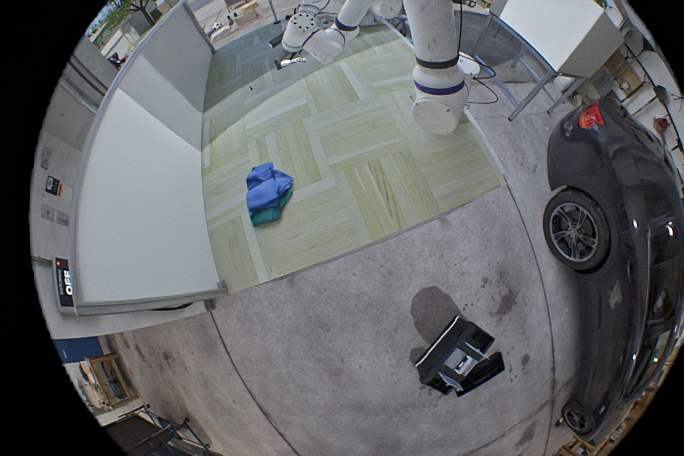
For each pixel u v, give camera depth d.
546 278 1.434
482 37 1.395
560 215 1.268
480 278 1.451
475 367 1.256
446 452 1.064
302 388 1.268
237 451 0.978
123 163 0.306
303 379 1.288
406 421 1.197
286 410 1.207
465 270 1.465
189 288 0.507
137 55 0.254
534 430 1.003
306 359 1.327
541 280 1.432
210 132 0.831
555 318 1.349
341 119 0.828
